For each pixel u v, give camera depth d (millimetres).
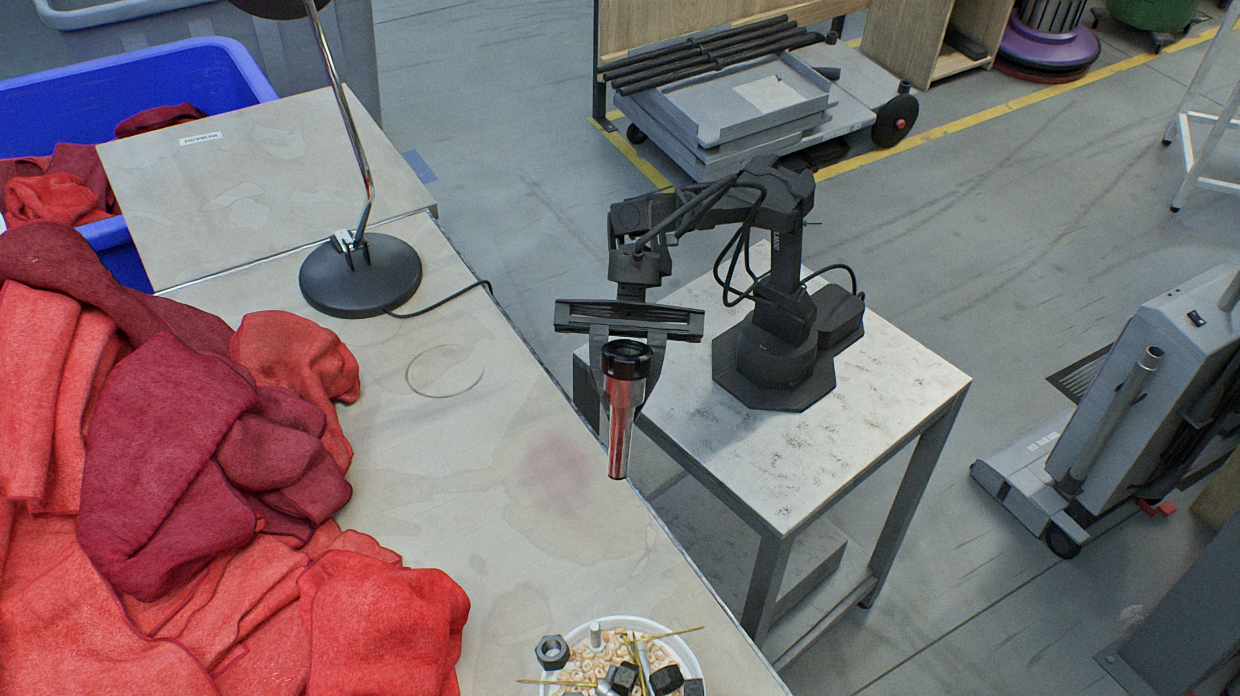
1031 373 2651
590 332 954
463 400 1290
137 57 2184
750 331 1547
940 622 2110
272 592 983
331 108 1768
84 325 1051
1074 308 2844
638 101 3143
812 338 1541
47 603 900
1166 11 3840
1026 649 2073
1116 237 3090
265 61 2678
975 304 2839
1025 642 2085
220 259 1467
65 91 2142
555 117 3444
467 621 1066
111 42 2434
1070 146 3448
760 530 1425
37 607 901
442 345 1359
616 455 954
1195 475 2421
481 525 1154
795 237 1343
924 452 1731
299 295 1419
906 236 3050
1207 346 1770
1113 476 2050
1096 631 2110
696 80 3118
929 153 3381
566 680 971
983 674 2029
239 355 1188
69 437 980
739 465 1461
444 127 3371
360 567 1049
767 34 3245
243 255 1475
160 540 929
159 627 922
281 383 1196
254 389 1071
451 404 1284
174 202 1559
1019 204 3193
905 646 2067
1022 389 2607
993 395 2588
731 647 1057
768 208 1184
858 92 3320
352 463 1210
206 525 950
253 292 1419
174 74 2243
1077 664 2054
